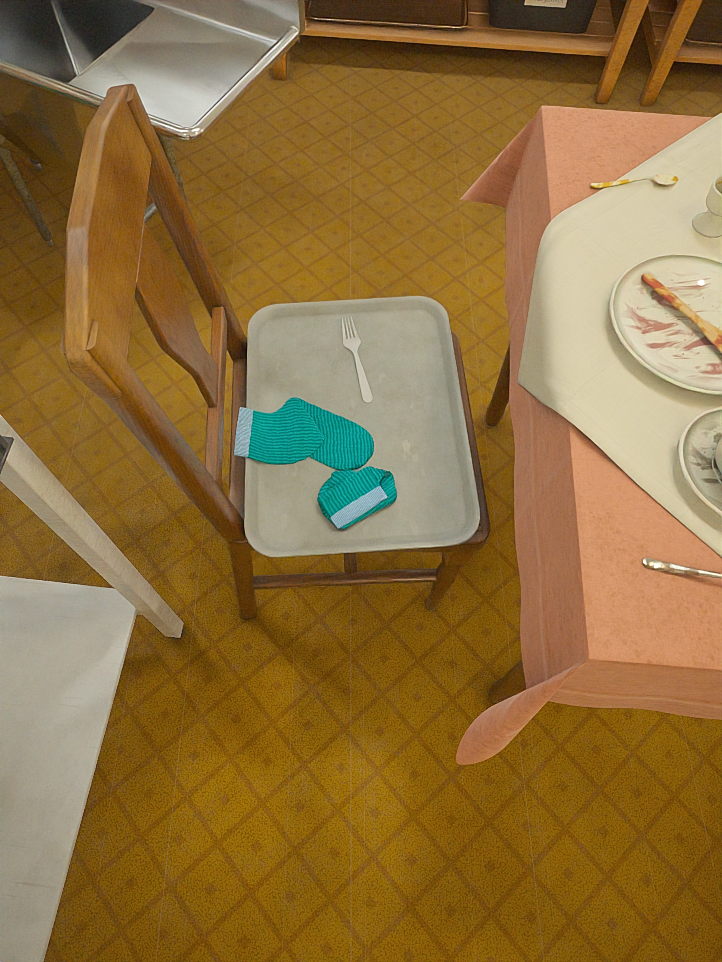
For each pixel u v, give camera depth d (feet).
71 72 5.198
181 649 4.316
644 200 2.819
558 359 2.407
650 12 7.148
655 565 2.049
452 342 3.471
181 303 2.620
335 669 4.282
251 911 3.662
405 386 3.409
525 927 3.660
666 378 2.305
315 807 3.909
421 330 3.577
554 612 2.232
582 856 3.827
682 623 1.973
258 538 3.003
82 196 1.924
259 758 4.025
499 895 3.727
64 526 2.553
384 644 4.366
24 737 3.358
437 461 3.203
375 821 3.883
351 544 3.000
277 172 6.480
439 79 7.249
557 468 2.353
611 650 1.930
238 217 6.177
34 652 3.555
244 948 3.583
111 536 4.669
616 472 2.207
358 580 3.858
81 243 1.851
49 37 4.890
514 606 4.508
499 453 5.066
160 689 4.196
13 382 5.253
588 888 3.754
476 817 3.906
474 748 2.417
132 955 3.556
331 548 2.946
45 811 3.206
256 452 3.184
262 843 3.816
